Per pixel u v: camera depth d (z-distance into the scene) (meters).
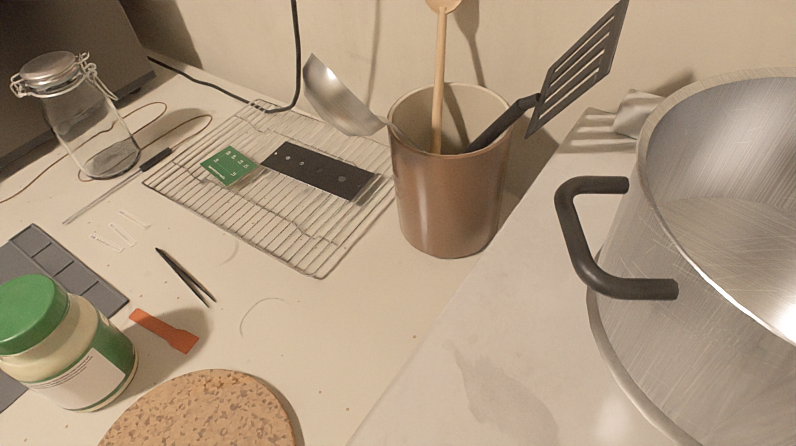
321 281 0.510
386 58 0.586
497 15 0.459
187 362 0.459
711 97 0.255
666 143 0.266
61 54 0.567
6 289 0.374
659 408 0.230
